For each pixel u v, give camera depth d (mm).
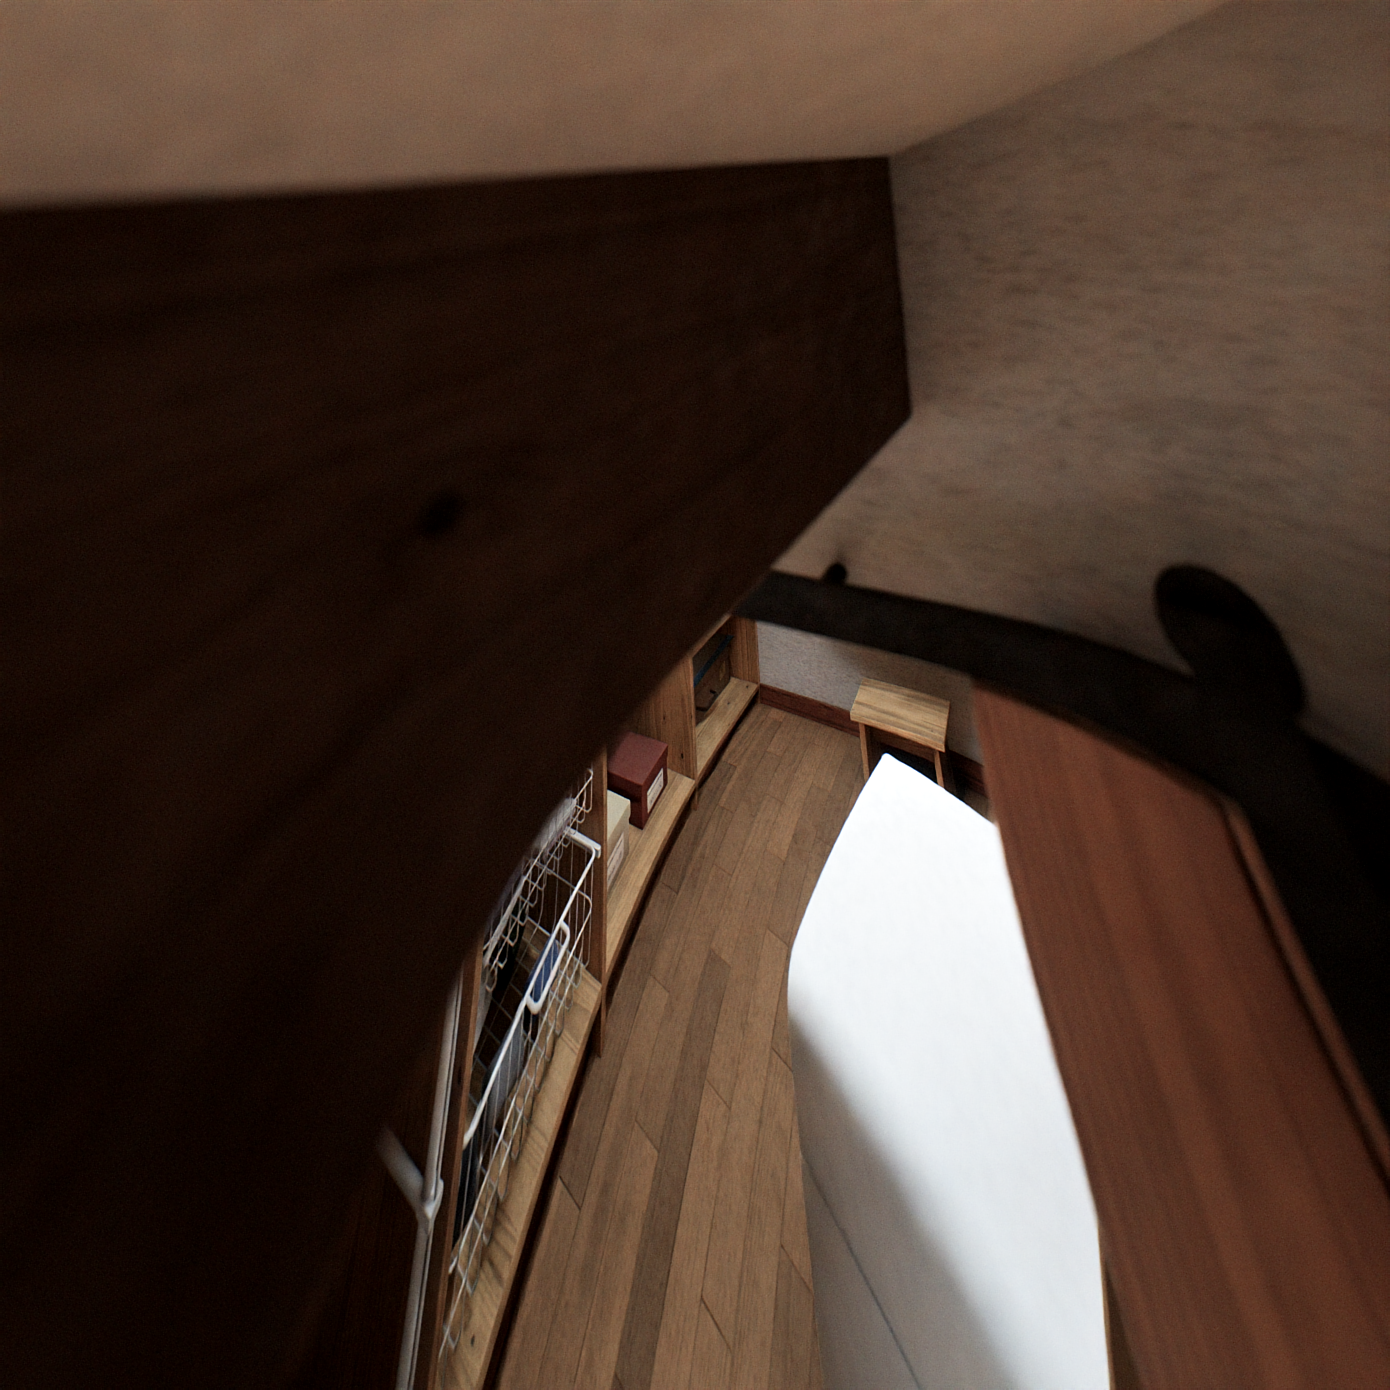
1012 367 607
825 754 3170
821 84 320
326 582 199
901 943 1641
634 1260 2295
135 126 144
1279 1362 507
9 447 150
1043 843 533
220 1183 188
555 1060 2405
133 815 167
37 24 107
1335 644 512
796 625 604
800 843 2852
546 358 279
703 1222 2316
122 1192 176
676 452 342
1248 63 553
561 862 2590
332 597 200
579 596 279
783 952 2614
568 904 2402
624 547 304
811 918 1660
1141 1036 518
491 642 242
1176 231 564
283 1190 198
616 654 292
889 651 569
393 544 217
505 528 253
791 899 2715
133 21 115
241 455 185
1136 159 581
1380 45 518
